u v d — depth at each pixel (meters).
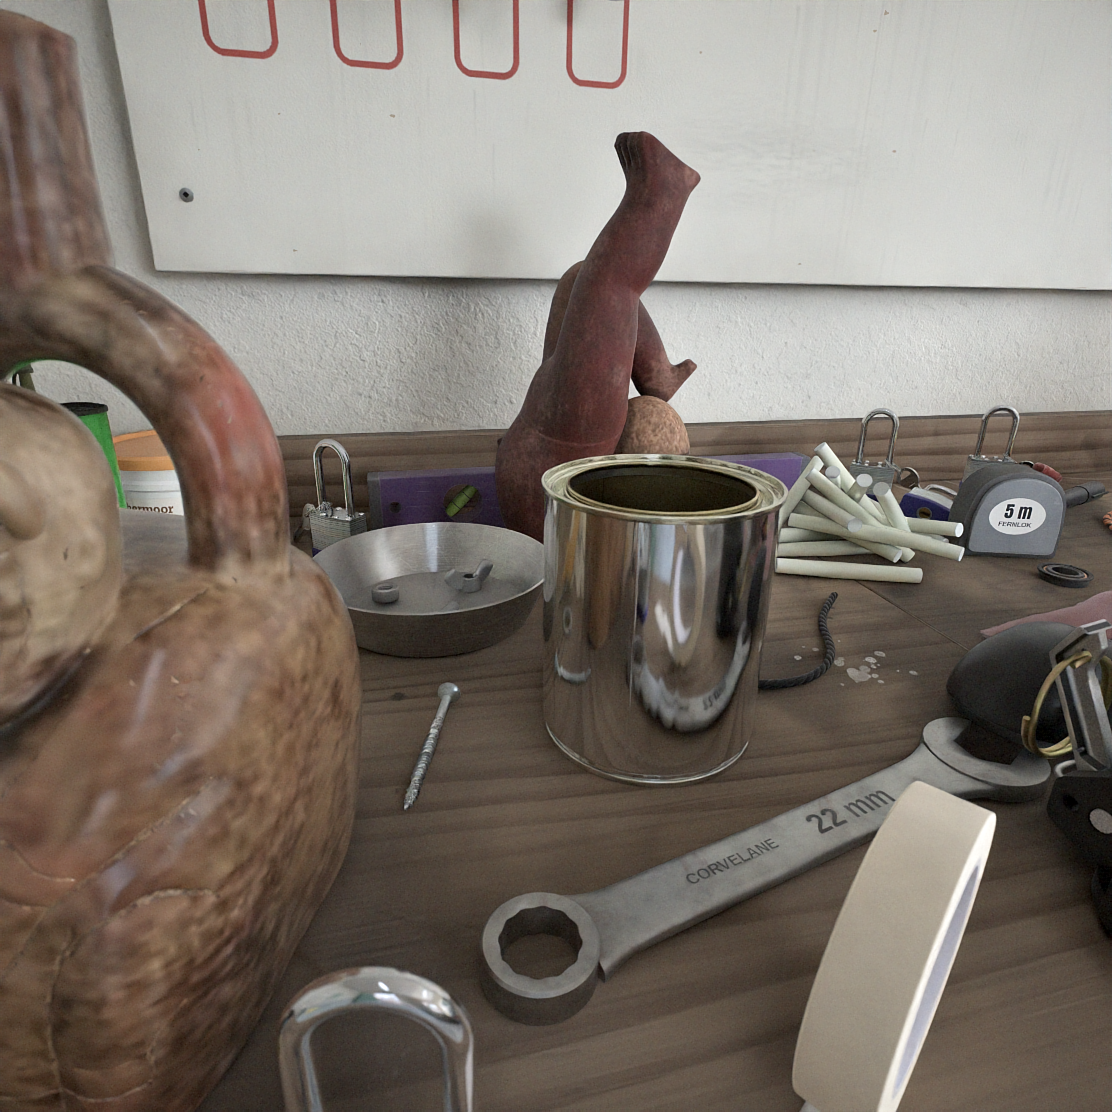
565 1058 0.188
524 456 0.475
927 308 0.714
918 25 0.582
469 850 0.256
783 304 0.675
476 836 0.263
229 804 0.150
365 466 0.613
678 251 0.600
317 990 0.111
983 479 0.536
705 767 0.289
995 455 0.774
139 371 0.151
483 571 0.470
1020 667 0.315
